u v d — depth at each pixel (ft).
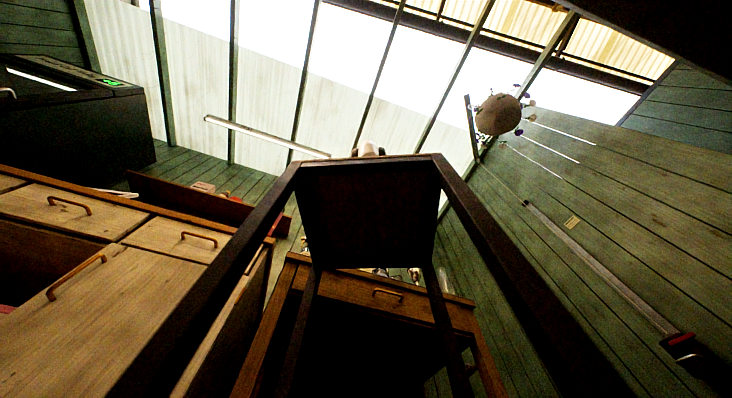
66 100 4.119
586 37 7.082
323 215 2.462
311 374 3.692
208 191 5.862
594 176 3.994
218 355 2.219
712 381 2.280
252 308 3.252
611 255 3.444
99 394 1.543
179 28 6.194
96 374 1.613
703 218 2.715
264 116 7.306
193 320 0.819
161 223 2.793
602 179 3.862
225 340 2.308
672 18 1.656
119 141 5.304
